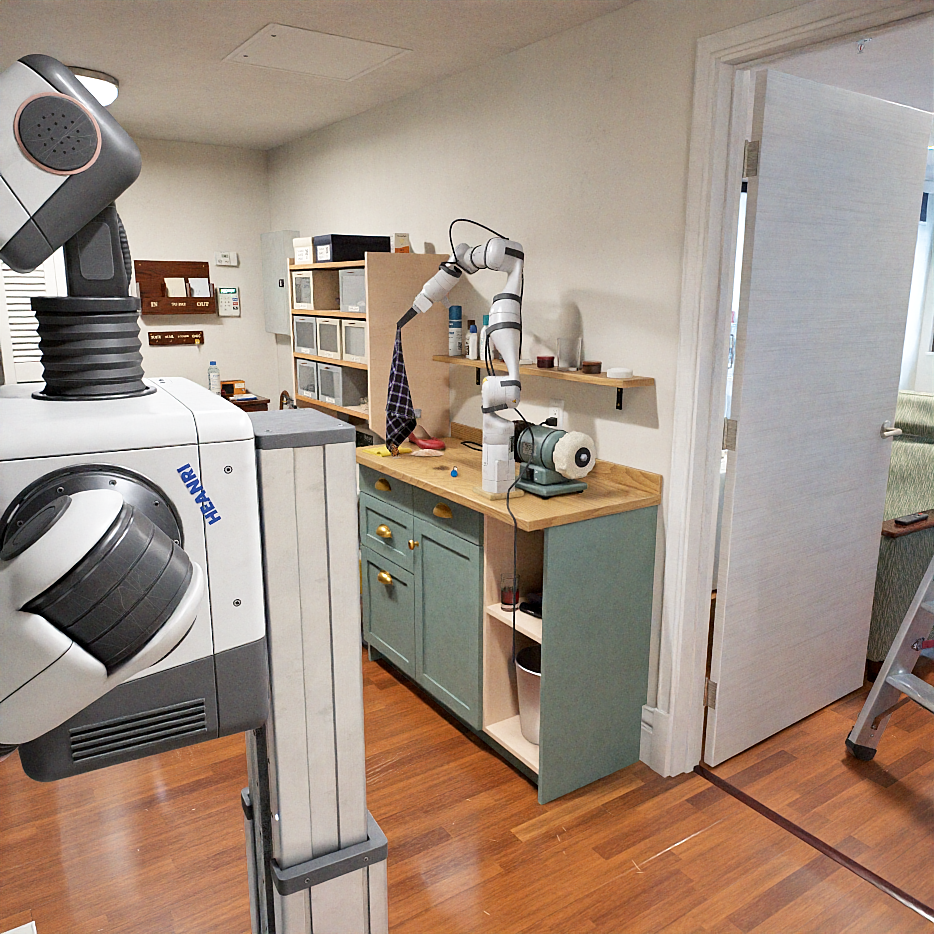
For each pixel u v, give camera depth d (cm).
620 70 227.2
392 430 280.1
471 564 243.1
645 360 232.7
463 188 298.9
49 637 43.0
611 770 245.8
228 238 454.2
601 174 238.4
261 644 62.6
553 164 255.6
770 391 229.8
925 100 417.8
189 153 434.3
